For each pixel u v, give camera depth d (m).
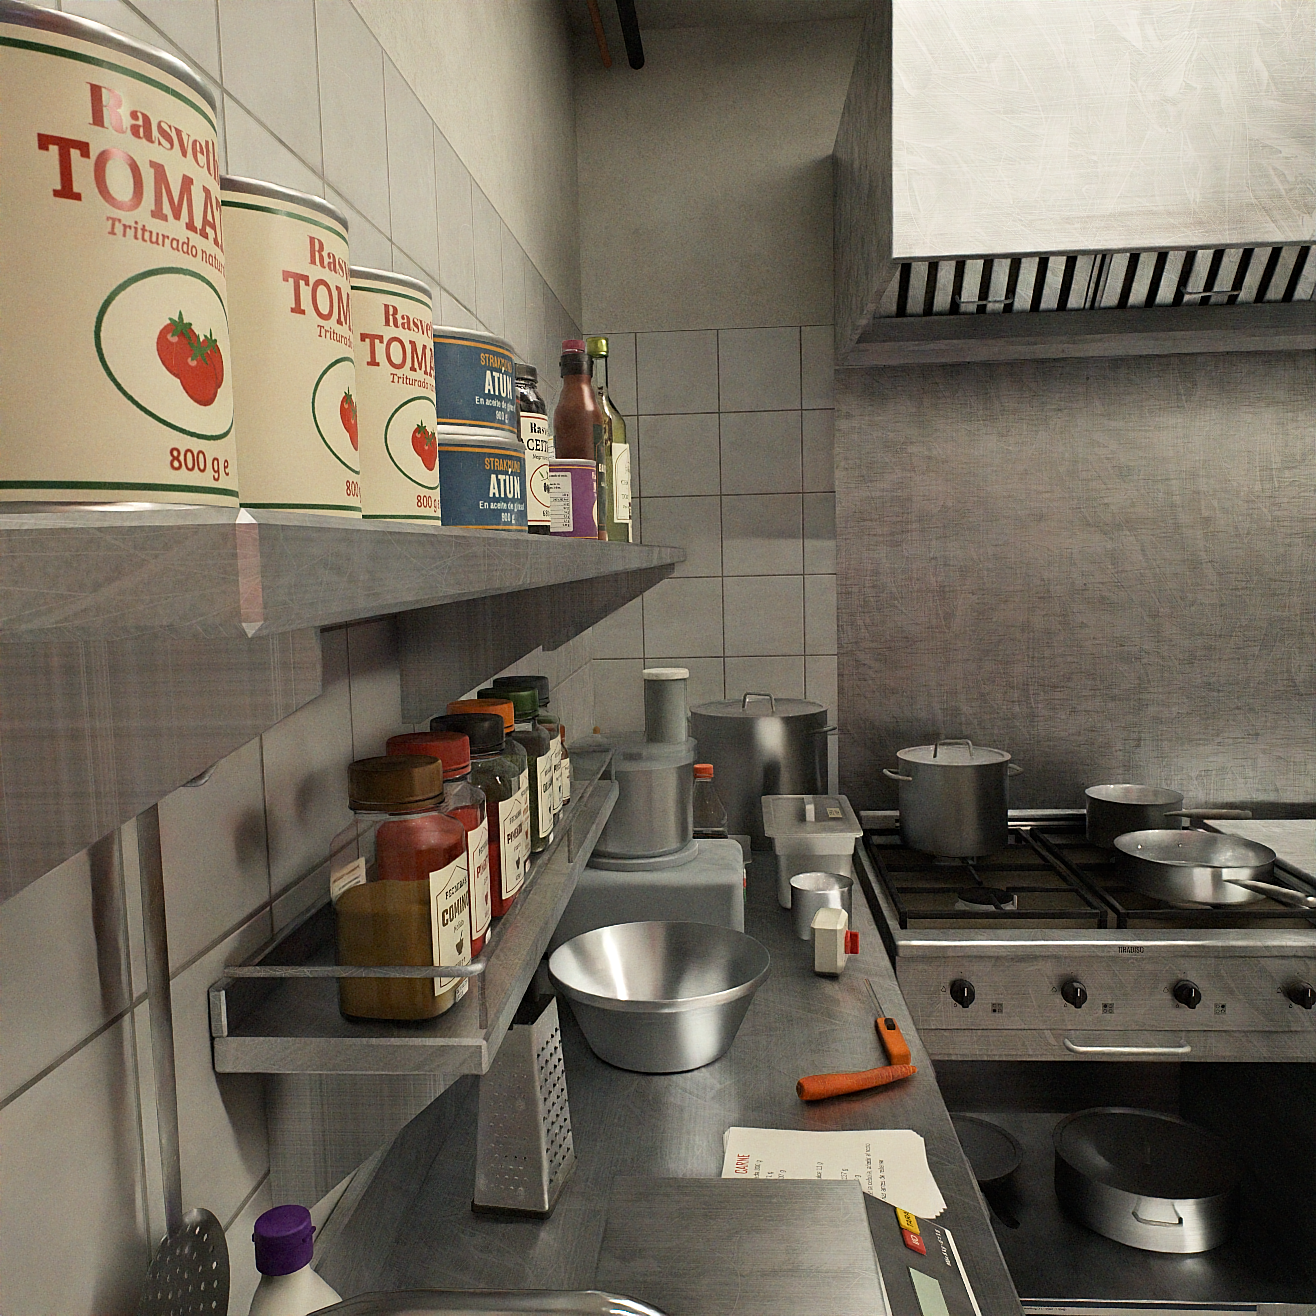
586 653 2.704
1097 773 2.756
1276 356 2.633
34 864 0.304
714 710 2.587
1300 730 2.712
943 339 2.562
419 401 0.520
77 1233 0.605
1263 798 2.734
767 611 2.776
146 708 0.298
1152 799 2.523
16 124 0.256
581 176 2.705
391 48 1.214
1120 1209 2.193
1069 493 2.695
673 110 2.675
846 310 2.400
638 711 2.823
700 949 1.626
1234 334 2.580
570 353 1.369
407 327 0.511
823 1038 1.518
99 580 0.214
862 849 2.574
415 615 1.191
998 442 2.695
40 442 0.263
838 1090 1.346
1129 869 2.114
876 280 1.902
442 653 1.193
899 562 2.739
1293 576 2.678
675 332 2.725
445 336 0.650
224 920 0.784
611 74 2.677
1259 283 2.486
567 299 2.496
